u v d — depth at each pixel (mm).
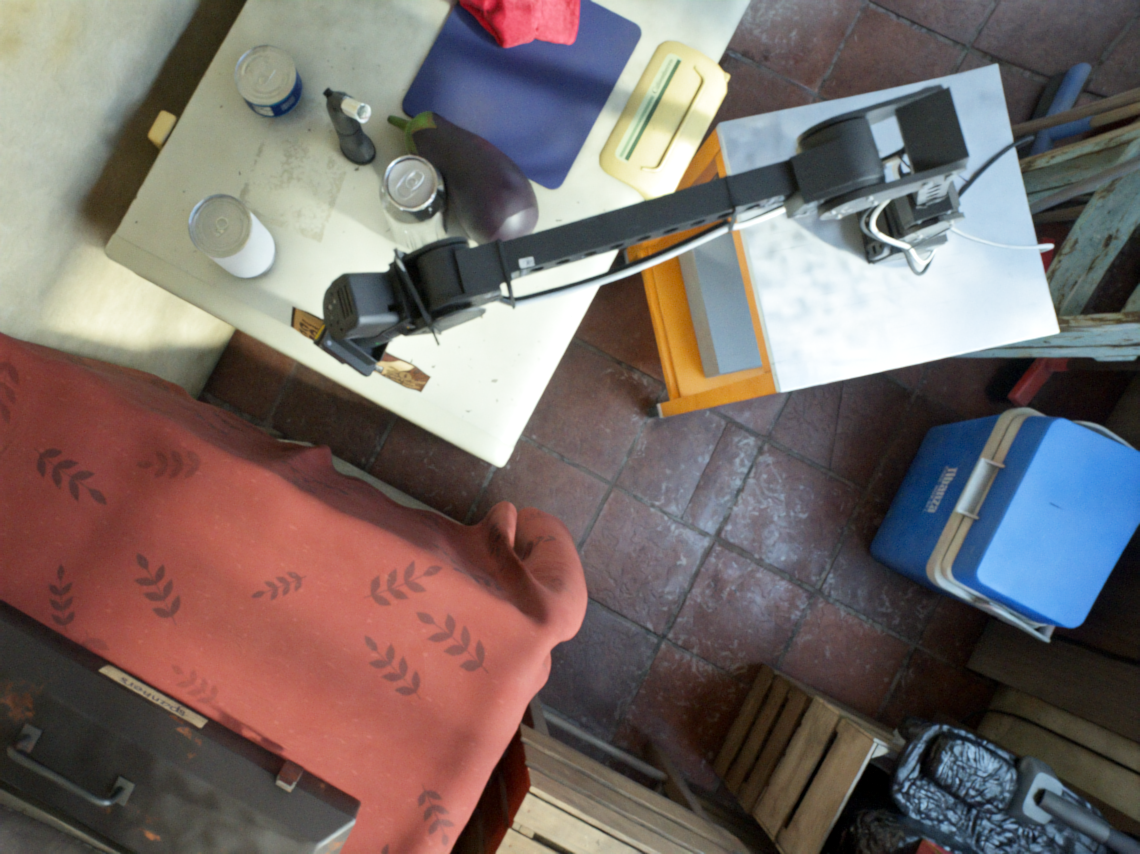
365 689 956
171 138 1035
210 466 963
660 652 1889
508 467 1912
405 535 1043
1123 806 1550
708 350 1641
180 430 978
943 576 1573
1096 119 1814
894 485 1907
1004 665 1784
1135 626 1610
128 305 1391
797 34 1964
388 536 974
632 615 1893
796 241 1147
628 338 1926
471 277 701
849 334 1140
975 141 1154
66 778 823
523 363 1020
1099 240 1470
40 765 822
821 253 1146
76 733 865
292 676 957
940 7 1965
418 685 956
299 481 1061
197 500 965
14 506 968
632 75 1038
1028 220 1148
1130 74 1954
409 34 1040
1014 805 1312
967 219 1148
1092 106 1548
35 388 974
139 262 1026
